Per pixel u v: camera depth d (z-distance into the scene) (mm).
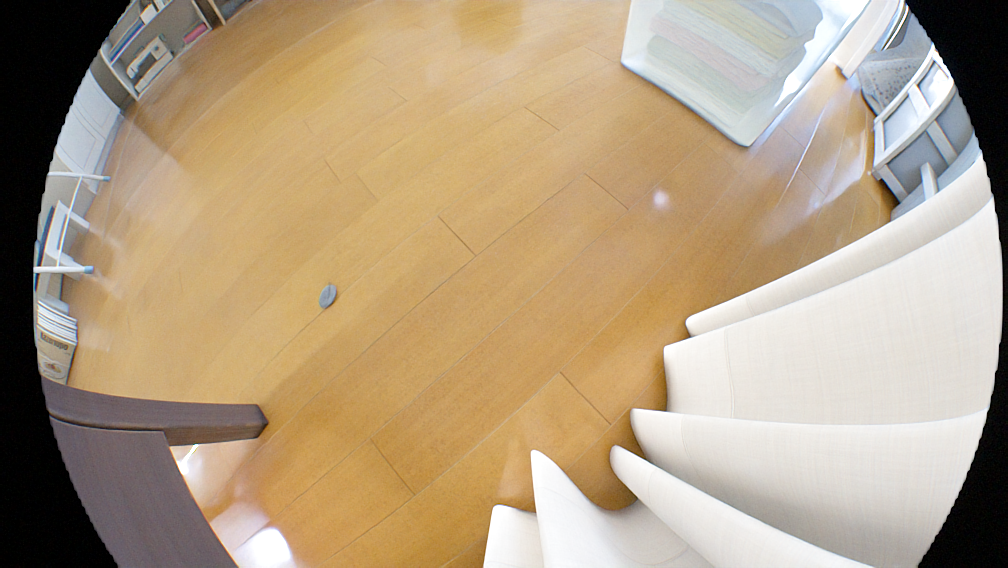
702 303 305
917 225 60
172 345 292
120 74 497
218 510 224
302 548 221
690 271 317
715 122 379
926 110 188
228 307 311
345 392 280
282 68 498
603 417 273
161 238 357
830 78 523
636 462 188
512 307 307
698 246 327
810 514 68
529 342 296
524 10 520
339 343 296
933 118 168
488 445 265
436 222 340
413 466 258
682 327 297
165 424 136
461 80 427
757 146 386
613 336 296
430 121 396
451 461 260
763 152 383
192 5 691
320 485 248
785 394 125
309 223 345
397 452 262
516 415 274
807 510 69
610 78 427
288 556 216
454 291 313
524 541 178
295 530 228
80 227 369
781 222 340
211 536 106
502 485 253
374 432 268
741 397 162
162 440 125
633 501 245
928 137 210
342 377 285
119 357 280
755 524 69
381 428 270
